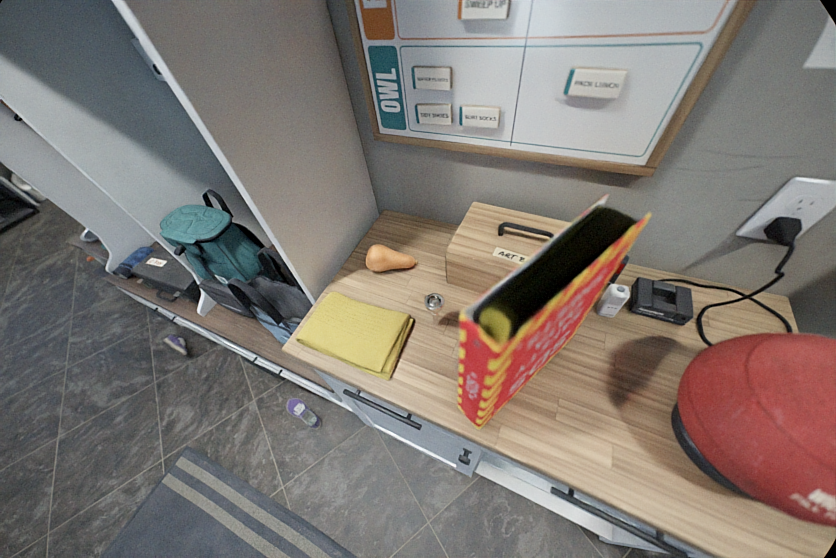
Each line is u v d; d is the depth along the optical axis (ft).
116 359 5.444
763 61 1.286
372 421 3.701
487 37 1.561
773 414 1.066
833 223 1.590
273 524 3.681
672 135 1.529
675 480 1.461
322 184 2.198
